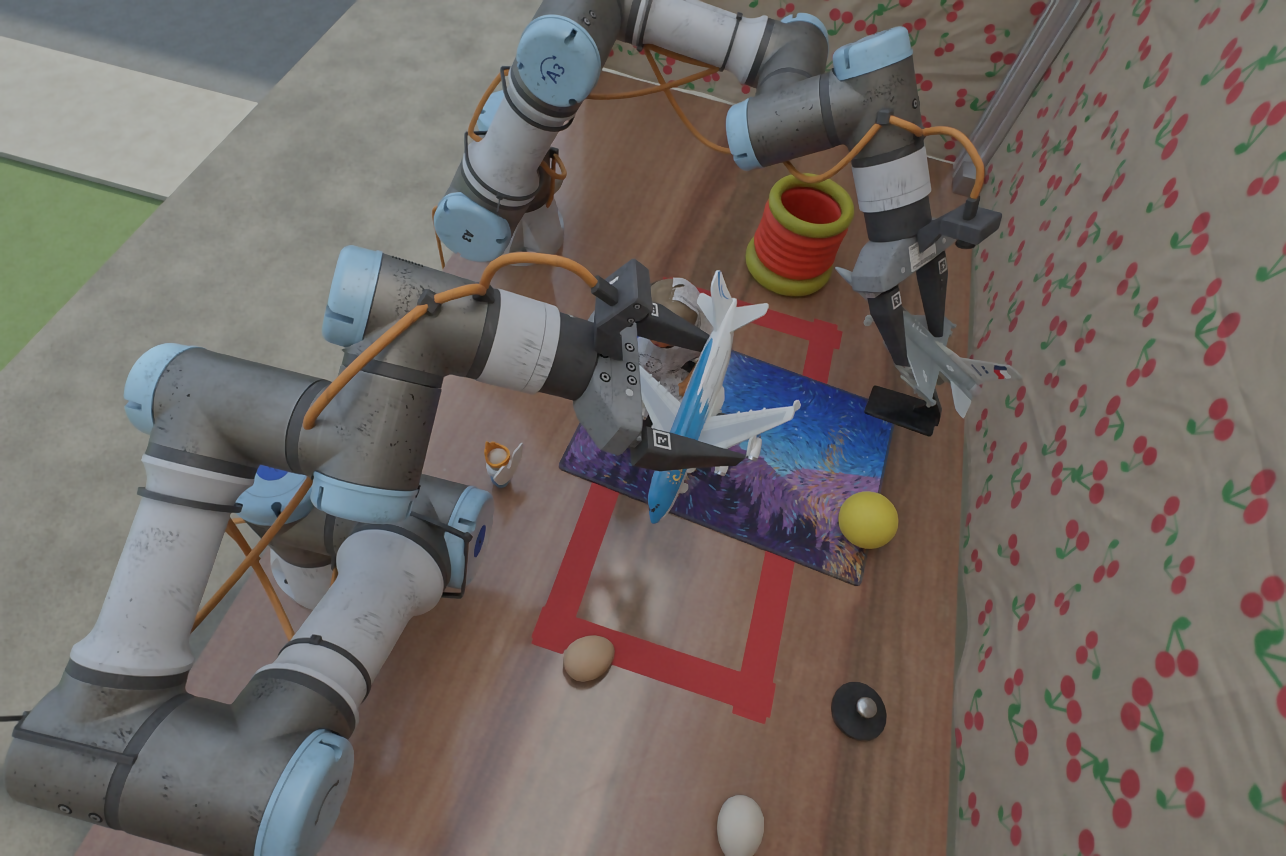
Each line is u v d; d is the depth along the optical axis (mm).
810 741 687
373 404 404
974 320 1006
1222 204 553
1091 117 827
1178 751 439
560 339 447
